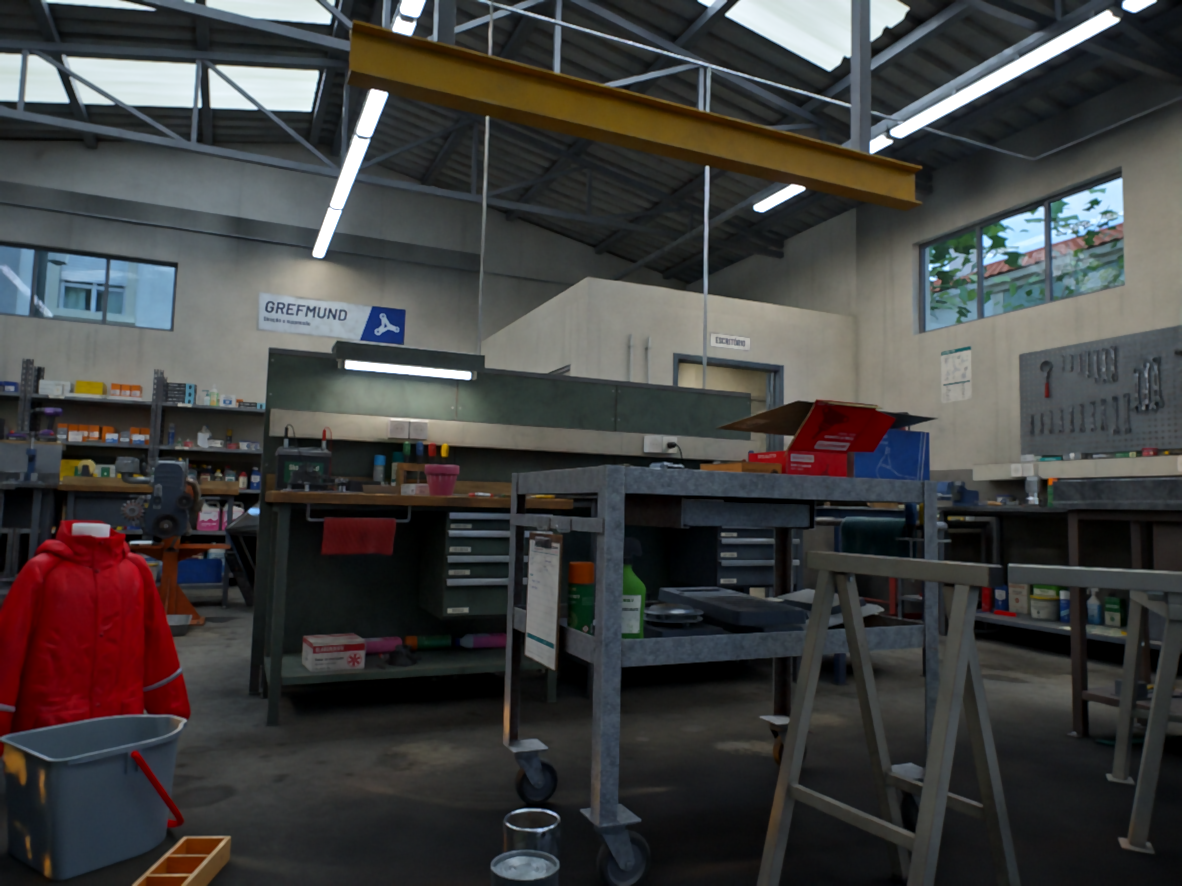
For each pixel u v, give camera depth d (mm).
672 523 2050
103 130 6085
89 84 6077
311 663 3119
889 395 7123
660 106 2542
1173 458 4782
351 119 8138
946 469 6513
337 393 3692
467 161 8467
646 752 2780
